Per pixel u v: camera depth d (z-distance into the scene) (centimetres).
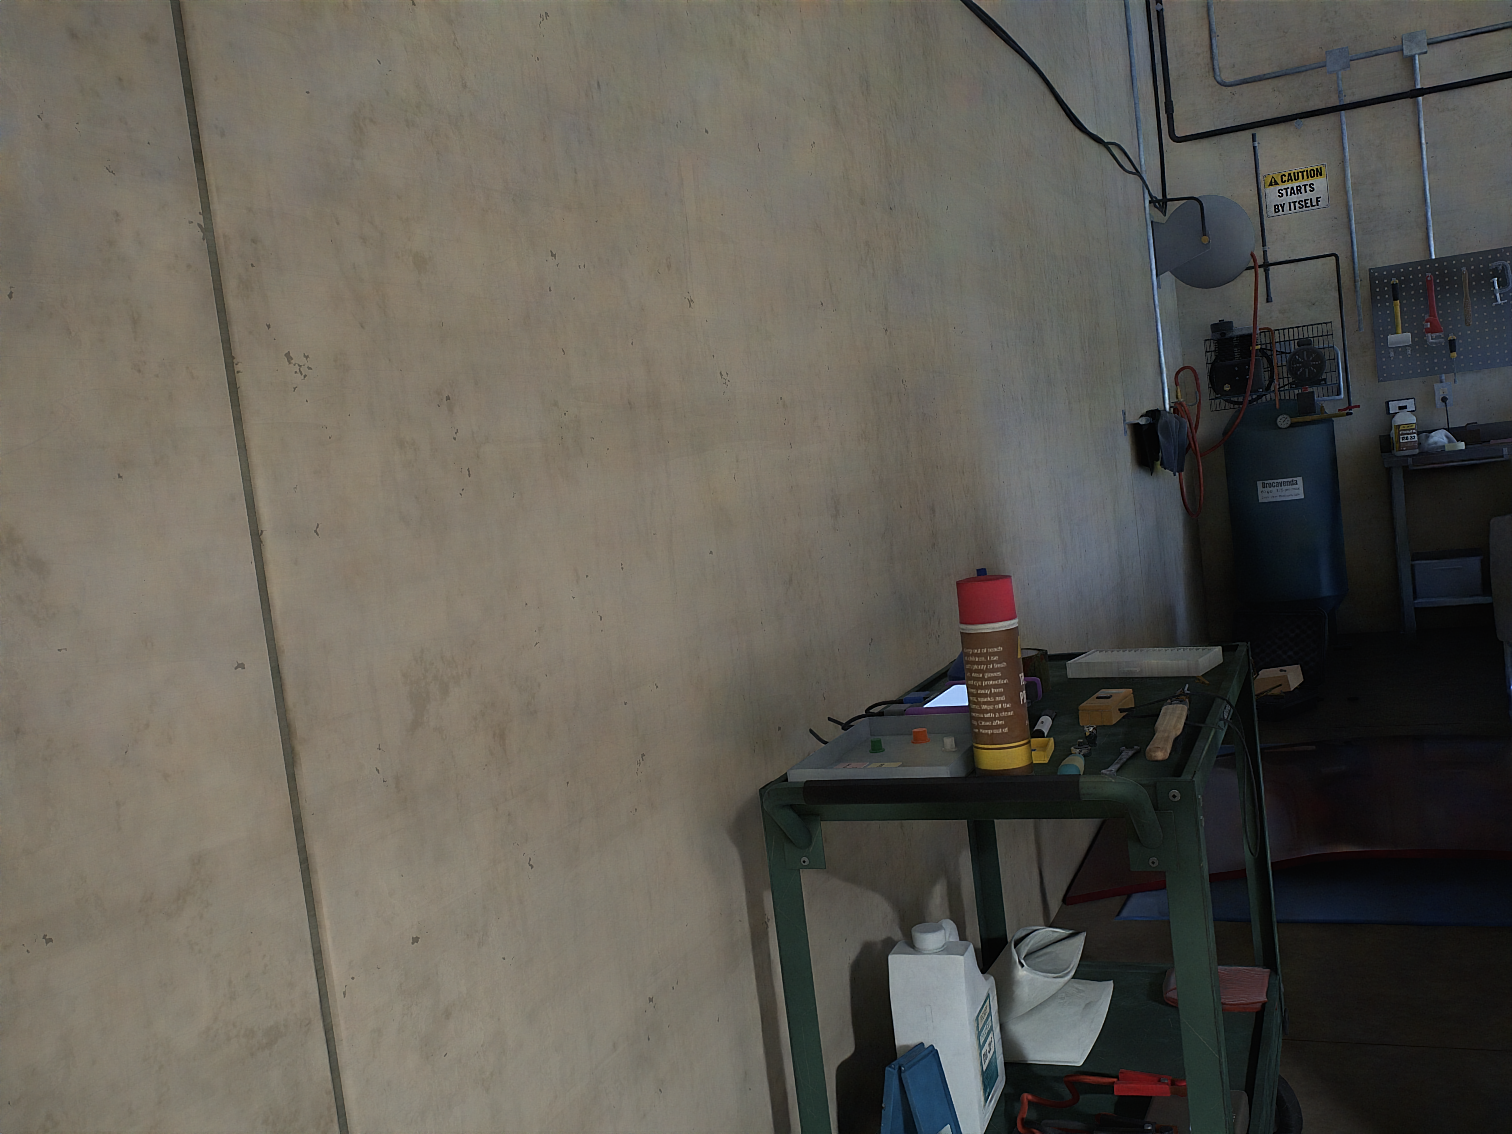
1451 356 661.4
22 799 85.0
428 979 119.2
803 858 162.0
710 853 170.9
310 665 109.0
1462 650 621.2
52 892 86.4
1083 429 434.7
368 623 115.8
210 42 104.6
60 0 92.4
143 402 96.0
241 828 101.1
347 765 112.0
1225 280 626.0
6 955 83.2
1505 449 610.8
